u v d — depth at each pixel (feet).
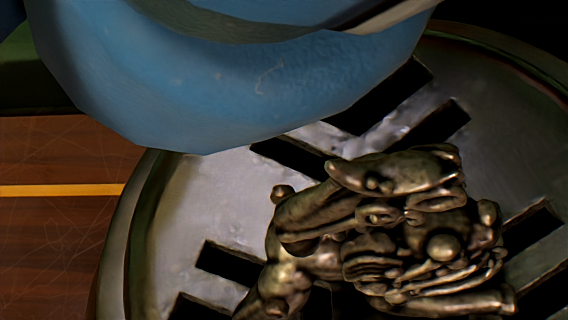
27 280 1.086
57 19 0.261
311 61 0.241
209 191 0.677
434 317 0.604
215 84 0.239
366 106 0.757
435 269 0.570
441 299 0.601
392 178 0.510
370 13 0.187
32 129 1.153
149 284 0.663
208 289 0.652
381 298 0.595
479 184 0.637
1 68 1.303
